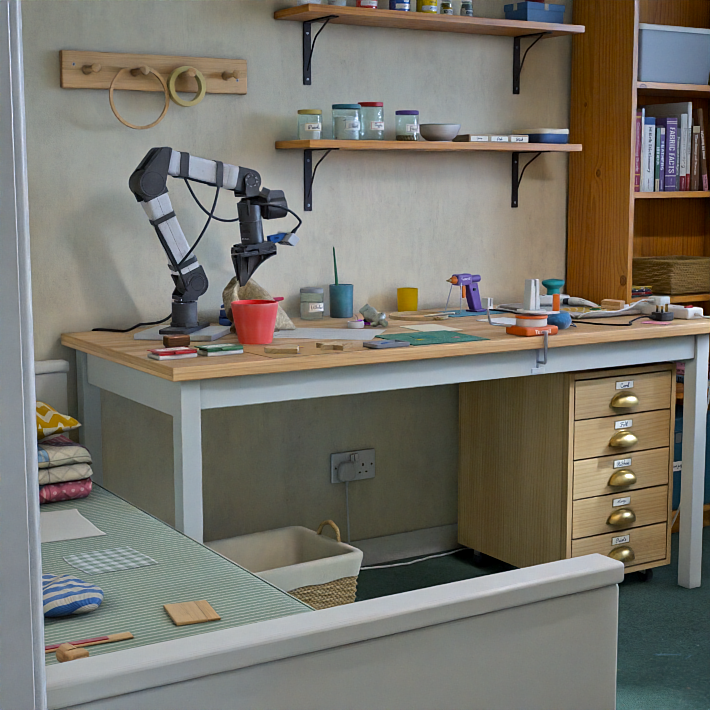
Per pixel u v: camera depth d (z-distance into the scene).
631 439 3.351
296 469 3.549
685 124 3.842
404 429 3.728
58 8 3.054
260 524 3.508
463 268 3.775
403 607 1.280
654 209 4.108
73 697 1.097
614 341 3.181
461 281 3.551
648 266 3.959
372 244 3.597
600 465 3.336
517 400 3.437
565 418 3.272
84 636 1.887
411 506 3.772
